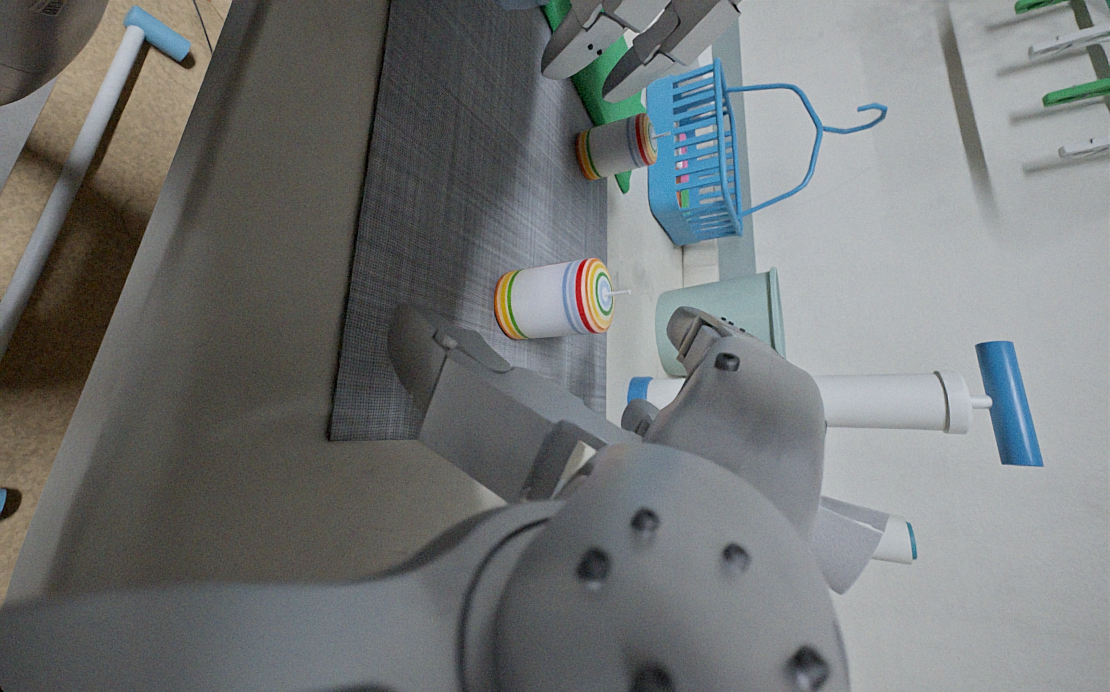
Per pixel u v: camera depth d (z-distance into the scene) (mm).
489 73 261
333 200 167
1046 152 510
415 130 205
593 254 373
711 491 65
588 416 116
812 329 573
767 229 639
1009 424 298
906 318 528
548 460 113
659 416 105
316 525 151
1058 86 523
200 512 123
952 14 602
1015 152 524
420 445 194
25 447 452
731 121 636
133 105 549
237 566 129
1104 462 422
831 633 55
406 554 182
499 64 271
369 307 175
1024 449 291
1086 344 450
